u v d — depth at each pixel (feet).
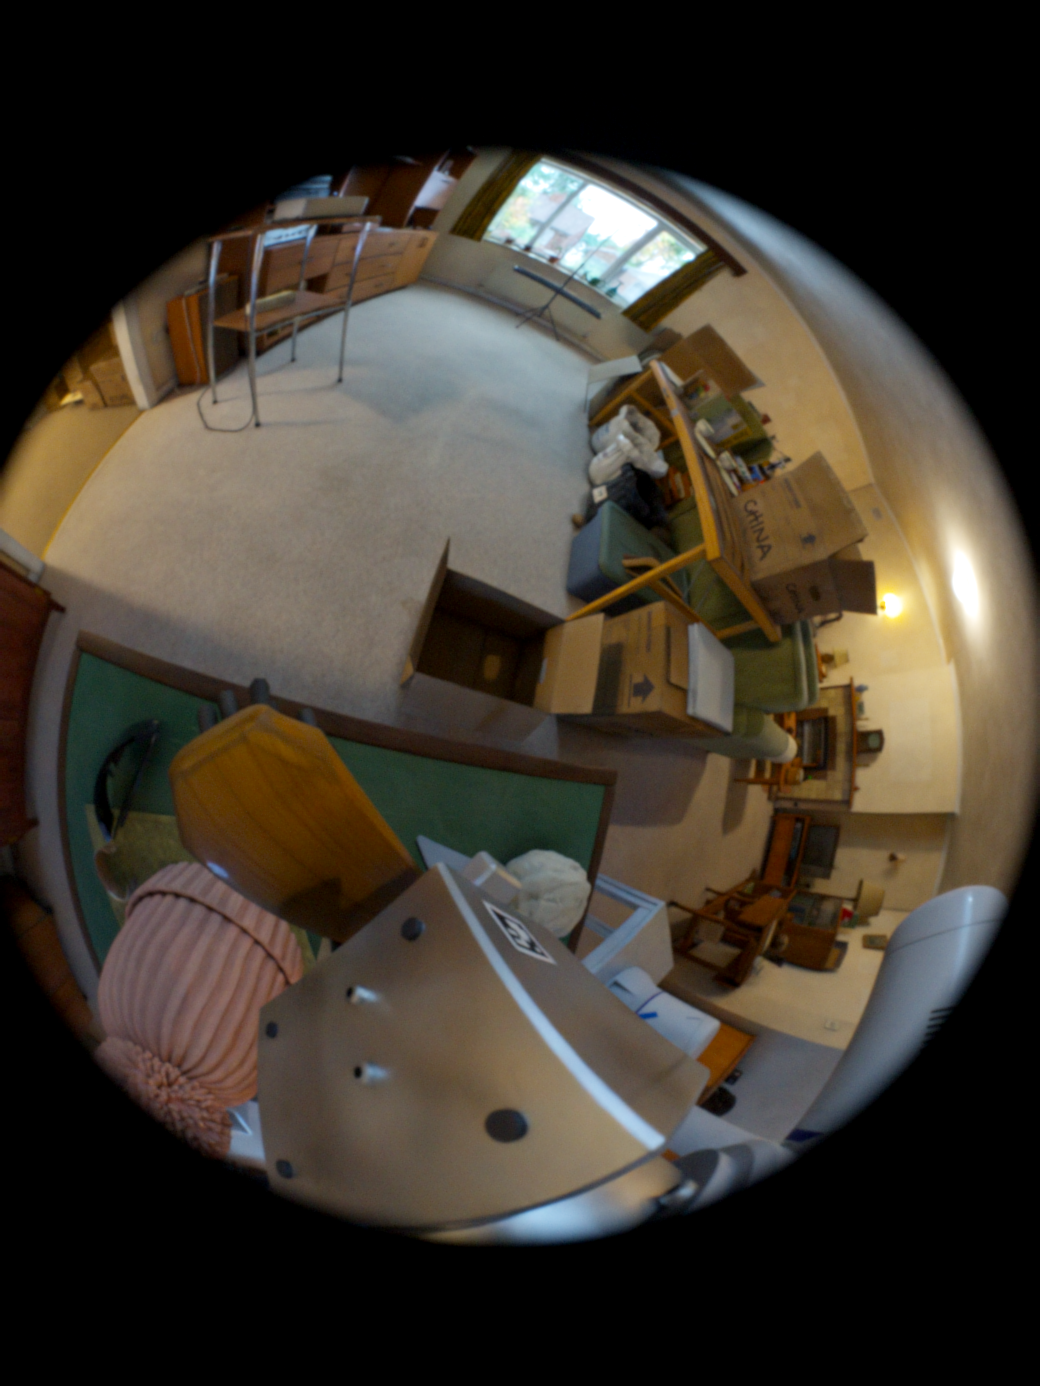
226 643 2.317
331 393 2.812
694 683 2.767
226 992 0.277
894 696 4.838
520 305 5.063
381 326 3.161
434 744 1.015
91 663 0.414
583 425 5.284
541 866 0.951
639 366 3.749
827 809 6.551
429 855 0.379
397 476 3.284
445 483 3.590
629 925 1.906
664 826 4.961
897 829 3.893
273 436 2.462
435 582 2.078
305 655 2.723
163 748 0.583
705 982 3.389
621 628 3.274
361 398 3.043
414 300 3.568
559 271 3.326
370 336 3.060
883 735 4.903
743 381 2.766
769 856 7.772
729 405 2.242
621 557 3.606
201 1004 0.195
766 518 2.110
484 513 3.819
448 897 0.196
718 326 3.488
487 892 0.262
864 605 1.542
